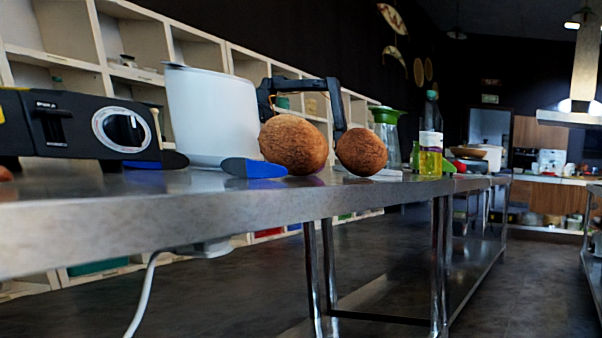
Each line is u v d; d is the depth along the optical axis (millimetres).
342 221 4471
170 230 351
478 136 12799
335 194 609
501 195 11525
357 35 4937
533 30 7494
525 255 3672
